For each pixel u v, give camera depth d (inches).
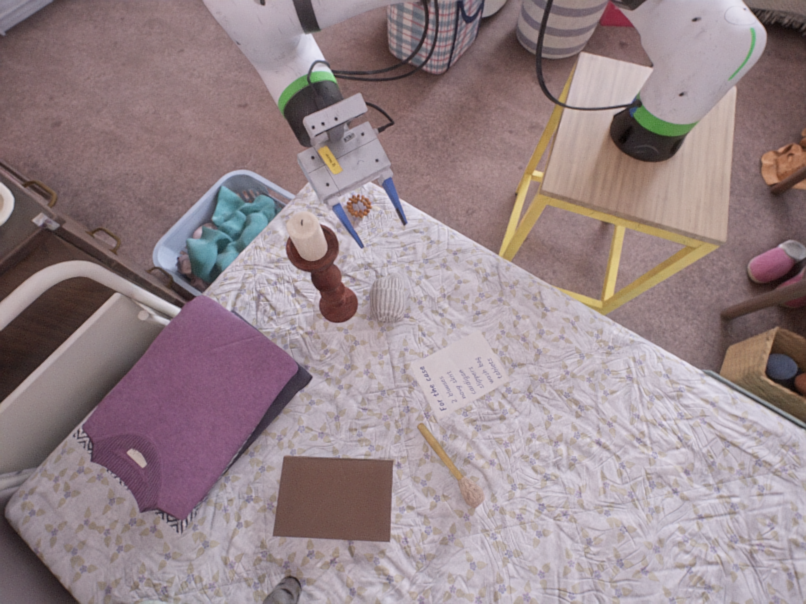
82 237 26.08
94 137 62.82
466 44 67.08
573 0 58.26
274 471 23.46
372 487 22.17
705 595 20.78
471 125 62.46
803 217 54.87
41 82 67.91
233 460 23.11
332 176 23.03
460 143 61.07
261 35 18.14
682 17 25.15
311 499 21.99
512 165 59.24
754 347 43.28
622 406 24.65
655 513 22.27
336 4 17.38
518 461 23.40
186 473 20.81
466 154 60.21
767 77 65.44
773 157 58.32
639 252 53.18
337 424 24.40
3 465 24.00
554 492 22.77
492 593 20.94
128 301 24.71
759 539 21.68
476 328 26.65
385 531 21.33
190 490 20.51
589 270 52.27
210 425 21.59
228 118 63.92
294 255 19.09
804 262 52.19
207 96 65.93
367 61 68.56
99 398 28.48
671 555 21.52
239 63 68.91
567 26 61.97
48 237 22.82
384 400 24.90
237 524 22.43
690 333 48.70
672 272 34.05
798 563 21.21
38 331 25.95
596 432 24.03
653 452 23.48
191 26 73.00
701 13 24.38
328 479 22.36
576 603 20.74
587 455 23.54
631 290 38.97
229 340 23.21
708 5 24.26
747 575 21.08
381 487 22.16
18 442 23.90
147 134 62.88
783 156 57.35
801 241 53.41
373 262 28.70
